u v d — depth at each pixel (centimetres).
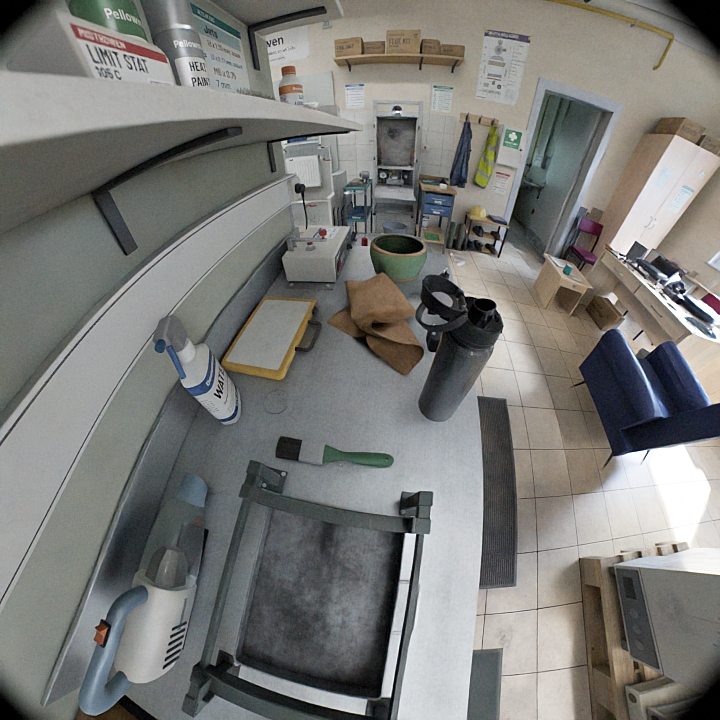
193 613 20.8
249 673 16.2
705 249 100.8
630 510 76.5
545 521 86.9
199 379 31.6
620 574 47.7
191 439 40.3
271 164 55.1
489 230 254.4
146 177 22.8
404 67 126.6
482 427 125.5
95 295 20.8
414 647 19.0
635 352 154.5
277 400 45.8
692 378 66.2
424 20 89.8
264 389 47.5
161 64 6.0
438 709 12.9
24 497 10.4
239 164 43.0
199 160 31.4
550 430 119.1
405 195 196.0
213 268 41.8
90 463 20.7
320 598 24.3
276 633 20.4
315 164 216.5
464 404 43.7
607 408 91.6
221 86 26.9
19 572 8.3
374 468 37.3
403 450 39.0
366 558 28.2
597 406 100.8
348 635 20.6
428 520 24.2
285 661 17.8
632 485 84.9
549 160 230.5
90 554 17.6
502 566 77.3
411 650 18.7
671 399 76.0
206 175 34.8
